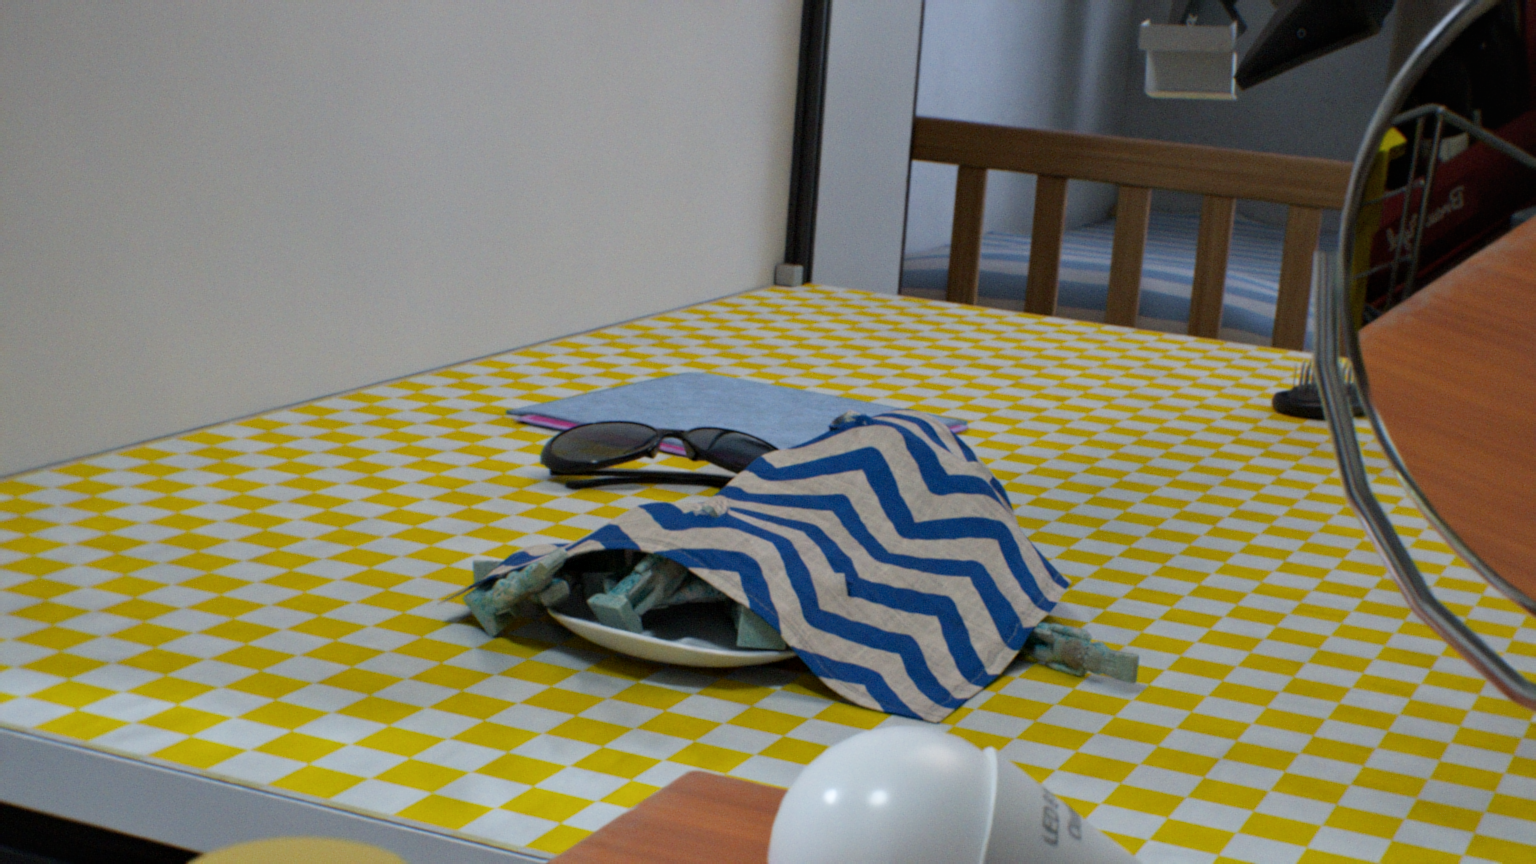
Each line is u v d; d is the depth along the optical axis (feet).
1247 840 2.891
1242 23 4.677
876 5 8.003
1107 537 4.303
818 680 3.364
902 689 3.328
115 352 4.306
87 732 2.934
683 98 6.188
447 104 5.170
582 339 5.811
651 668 3.357
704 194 6.395
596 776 2.926
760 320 6.289
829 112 7.786
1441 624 1.696
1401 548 1.711
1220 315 11.009
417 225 5.142
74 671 3.150
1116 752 3.167
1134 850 2.830
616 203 5.950
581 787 2.886
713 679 3.331
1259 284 11.911
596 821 2.784
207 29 4.390
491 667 3.304
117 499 4.013
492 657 3.348
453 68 5.168
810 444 3.776
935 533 3.650
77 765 2.898
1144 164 10.959
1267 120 17.511
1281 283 10.865
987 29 14.835
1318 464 5.070
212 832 2.839
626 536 3.357
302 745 2.950
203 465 4.288
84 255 4.187
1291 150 17.492
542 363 5.474
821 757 1.739
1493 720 3.433
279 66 4.606
